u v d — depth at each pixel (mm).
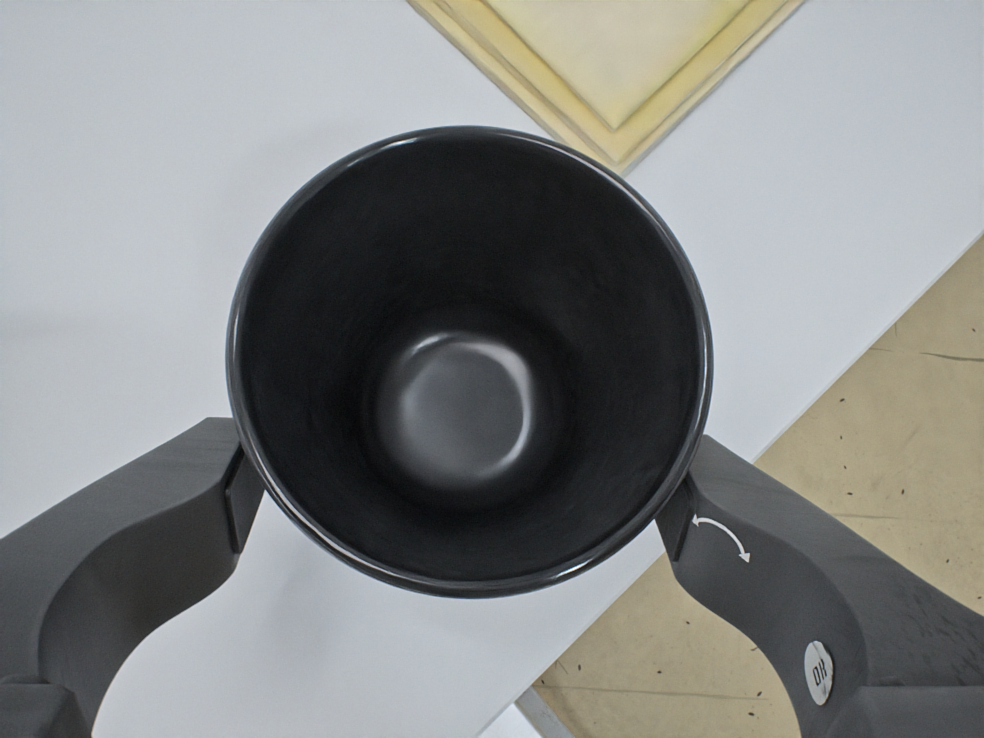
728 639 965
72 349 192
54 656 85
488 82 221
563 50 207
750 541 111
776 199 222
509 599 189
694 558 121
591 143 211
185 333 196
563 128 214
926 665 86
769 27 229
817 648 101
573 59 207
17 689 64
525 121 219
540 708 794
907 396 1066
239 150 208
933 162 230
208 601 182
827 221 222
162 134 207
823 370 211
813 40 236
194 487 107
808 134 228
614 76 207
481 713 182
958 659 88
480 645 186
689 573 123
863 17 240
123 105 208
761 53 233
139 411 190
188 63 213
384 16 222
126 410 190
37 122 204
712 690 949
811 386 210
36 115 205
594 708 930
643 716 934
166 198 203
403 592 187
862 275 219
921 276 221
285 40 217
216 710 177
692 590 123
